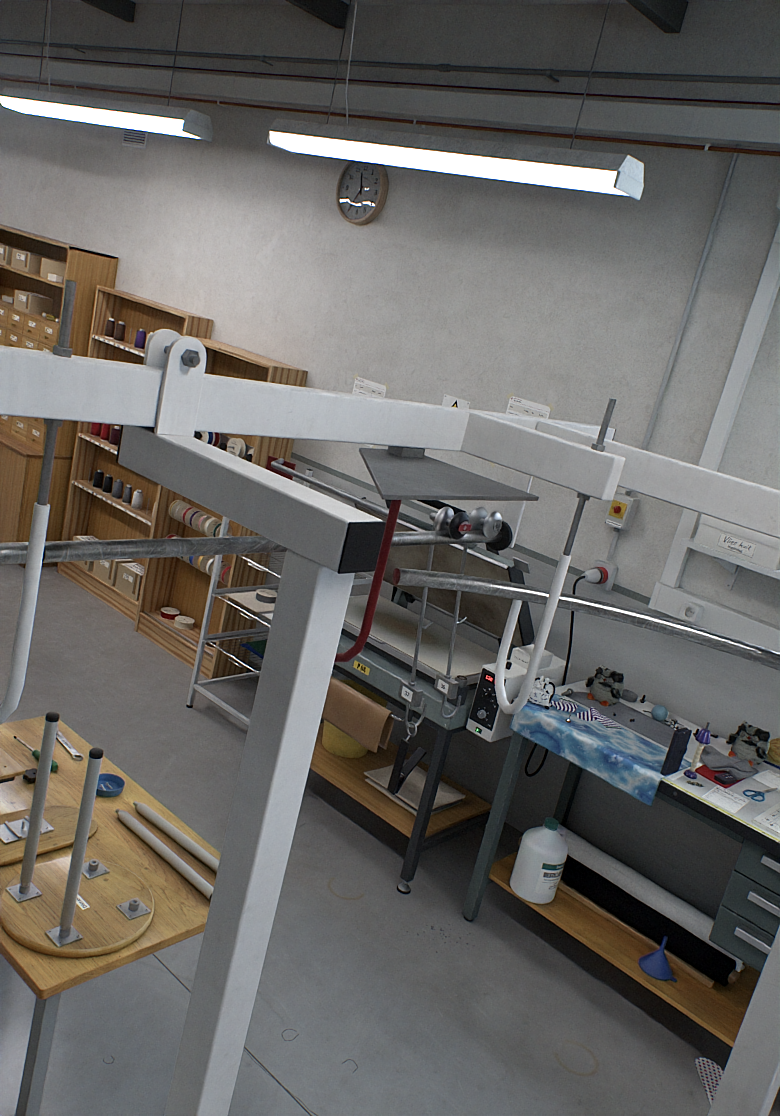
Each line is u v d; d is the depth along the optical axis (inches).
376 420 50.70
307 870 147.76
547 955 141.87
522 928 146.69
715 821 117.37
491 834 141.08
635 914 138.19
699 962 132.24
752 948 116.98
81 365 37.47
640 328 147.12
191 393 41.27
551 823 138.54
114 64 229.74
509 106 157.00
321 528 34.61
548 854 137.13
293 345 196.31
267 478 37.43
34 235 236.18
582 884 143.41
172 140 217.54
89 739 170.39
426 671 145.10
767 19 133.23
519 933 145.31
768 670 137.32
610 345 150.47
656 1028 132.39
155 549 49.75
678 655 145.86
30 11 251.25
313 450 194.27
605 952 132.27
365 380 184.00
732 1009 127.18
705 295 140.41
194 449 39.50
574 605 59.22
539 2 154.86
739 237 136.89
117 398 39.08
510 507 74.25
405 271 176.27
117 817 97.58
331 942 133.16
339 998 123.27
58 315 250.78
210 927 40.00
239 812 38.44
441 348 171.84
